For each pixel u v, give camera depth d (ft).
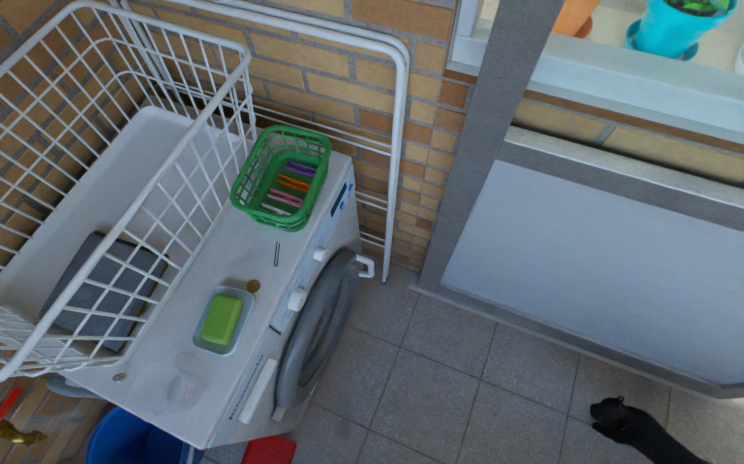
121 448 4.212
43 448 3.540
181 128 2.942
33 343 1.476
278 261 2.459
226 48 2.822
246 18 2.318
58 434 3.667
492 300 4.628
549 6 1.515
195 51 2.978
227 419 2.235
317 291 2.970
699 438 4.279
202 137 2.893
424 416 4.540
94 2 2.305
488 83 1.940
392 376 4.744
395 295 5.161
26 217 2.698
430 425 4.497
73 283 1.556
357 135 2.997
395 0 1.968
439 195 3.387
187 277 2.450
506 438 4.395
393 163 2.939
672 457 3.573
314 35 2.227
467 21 2.071
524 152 2.253
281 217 2.255
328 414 4.609
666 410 4.412
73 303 2.323
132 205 1.693
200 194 2.685
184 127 2.944
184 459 3.887
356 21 2.184
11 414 3.120
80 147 2.896
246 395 2.400
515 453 4.329
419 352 4.843
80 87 2.512
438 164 3.012
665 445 3.602
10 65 2.147
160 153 2.855
